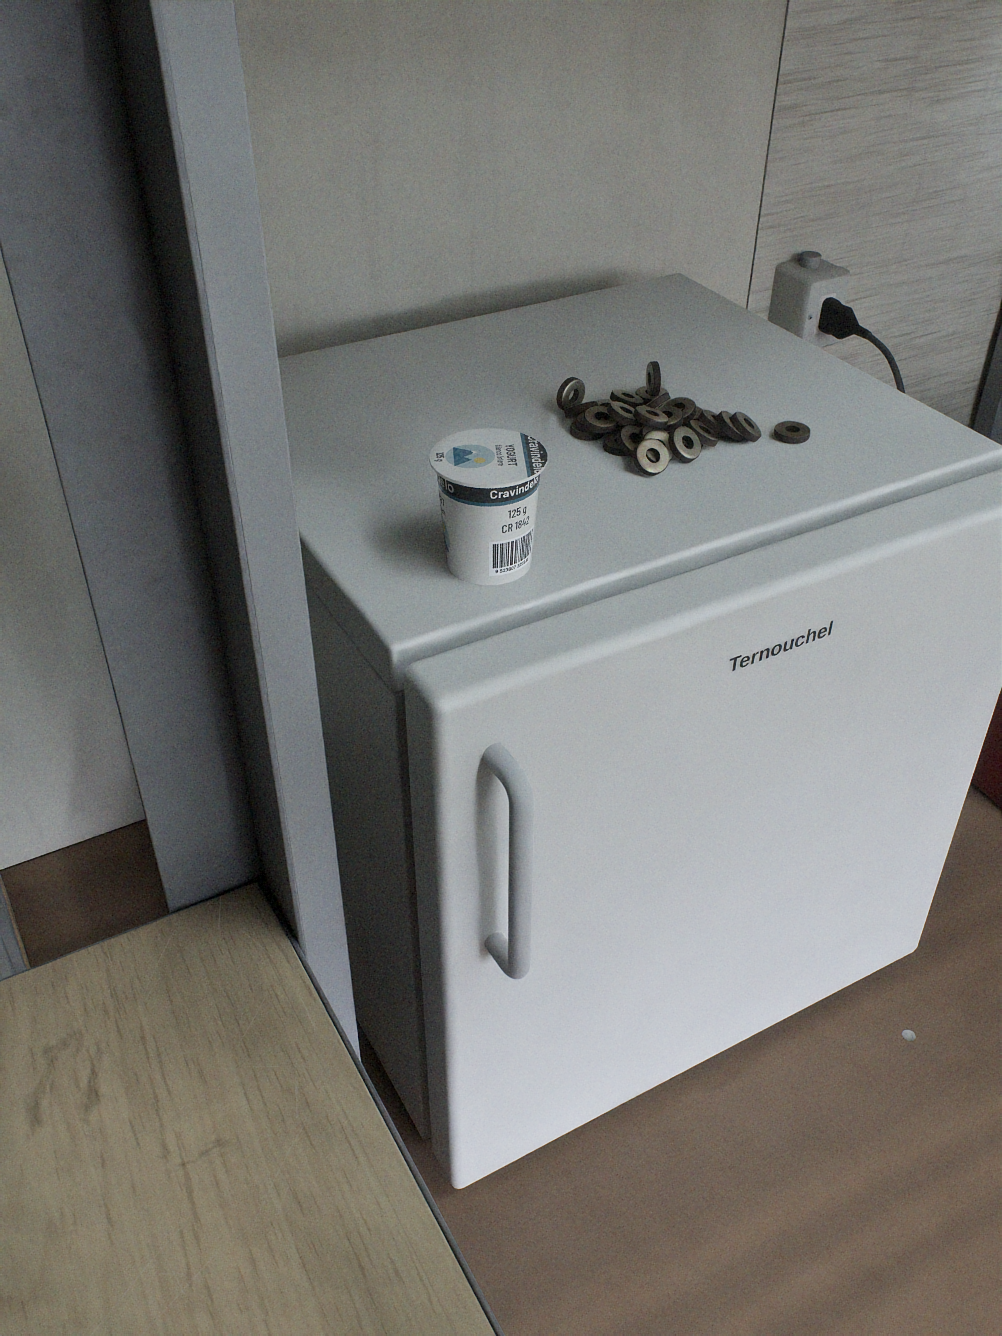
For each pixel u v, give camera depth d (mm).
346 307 1076
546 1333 877
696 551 755
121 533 351
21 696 1128
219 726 408
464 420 890
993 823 1281
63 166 292
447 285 1114
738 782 818
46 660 1120
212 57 475
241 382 554
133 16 264
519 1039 858
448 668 661
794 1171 975
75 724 1173
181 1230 349
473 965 781
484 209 1091
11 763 1162
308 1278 339
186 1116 377
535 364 967
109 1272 340
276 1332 328
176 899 441
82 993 413
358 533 766
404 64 987
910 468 835
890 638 814
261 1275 339
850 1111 1016
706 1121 1008
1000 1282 909
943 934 1164
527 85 1049
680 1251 924
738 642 735
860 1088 1033
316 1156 367
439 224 1078
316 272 1045
